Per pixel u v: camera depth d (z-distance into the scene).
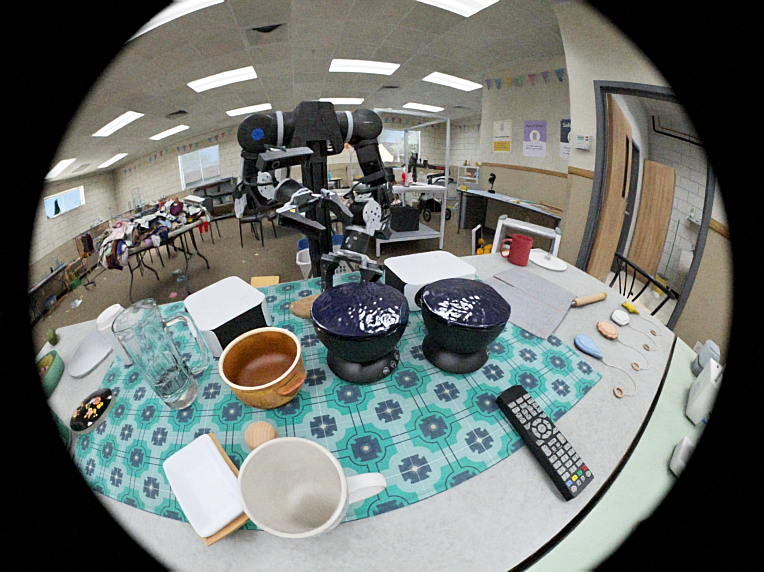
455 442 0.254
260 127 0.431
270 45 1.695
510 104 2.523
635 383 0.257
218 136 5.063
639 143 1.455
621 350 0.344
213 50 1.314
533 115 2.243
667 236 1.784
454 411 0.298
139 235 1.324
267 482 0.160
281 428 0.270
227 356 0.302
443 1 1.006
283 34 1.512
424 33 1.730
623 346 0.353
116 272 2.834
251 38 1.405
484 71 2.601
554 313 0.487
